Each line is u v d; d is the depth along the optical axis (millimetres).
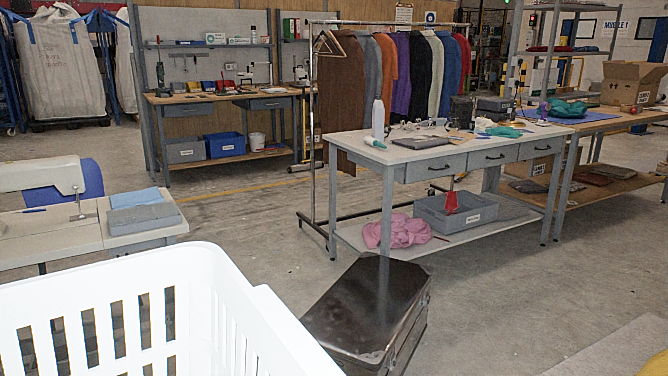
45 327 408
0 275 2842
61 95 6926
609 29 8051
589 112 3576
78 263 2994
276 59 5376
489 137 2703
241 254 3124
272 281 2784
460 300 2592
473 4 17206
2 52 6767
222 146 4790
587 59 8487
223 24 4908
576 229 3547
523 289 2706
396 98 3243
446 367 2069
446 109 3425
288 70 5458
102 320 433
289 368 312
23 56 6659
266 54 5257
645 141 6516
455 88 3309
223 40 4807
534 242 3322
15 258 1516
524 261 3042
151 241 1890
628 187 3812
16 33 6568
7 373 398
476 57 12353
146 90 4684
